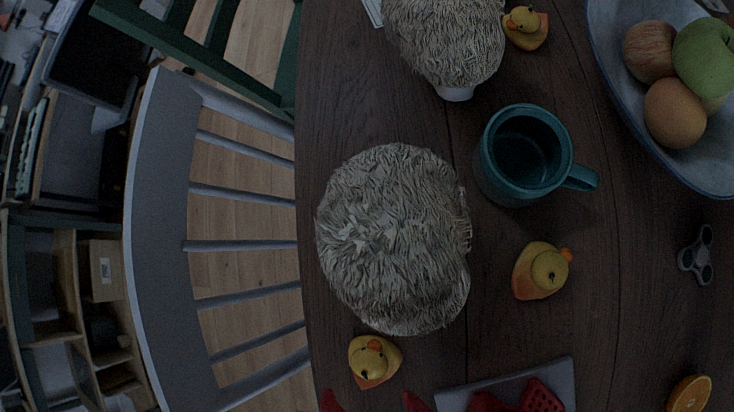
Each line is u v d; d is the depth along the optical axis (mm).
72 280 884
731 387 158
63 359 928
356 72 314
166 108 236
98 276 1071
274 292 388
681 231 217
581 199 252
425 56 192
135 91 939
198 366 238
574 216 252
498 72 280
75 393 917
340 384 287
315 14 338
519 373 242
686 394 165
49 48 852
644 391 207
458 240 165
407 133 295
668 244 221
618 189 242
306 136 320
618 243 240
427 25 174
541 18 253
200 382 231
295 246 449
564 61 264
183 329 238
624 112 174
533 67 272
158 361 193
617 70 235
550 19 270
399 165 173
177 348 221
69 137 1181
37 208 894
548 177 250
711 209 206
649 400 203
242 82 533
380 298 158
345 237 160
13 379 384
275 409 1083
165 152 243
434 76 206
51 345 872
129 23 262
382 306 161
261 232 1157
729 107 165
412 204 156
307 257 307
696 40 117
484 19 168
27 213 861
